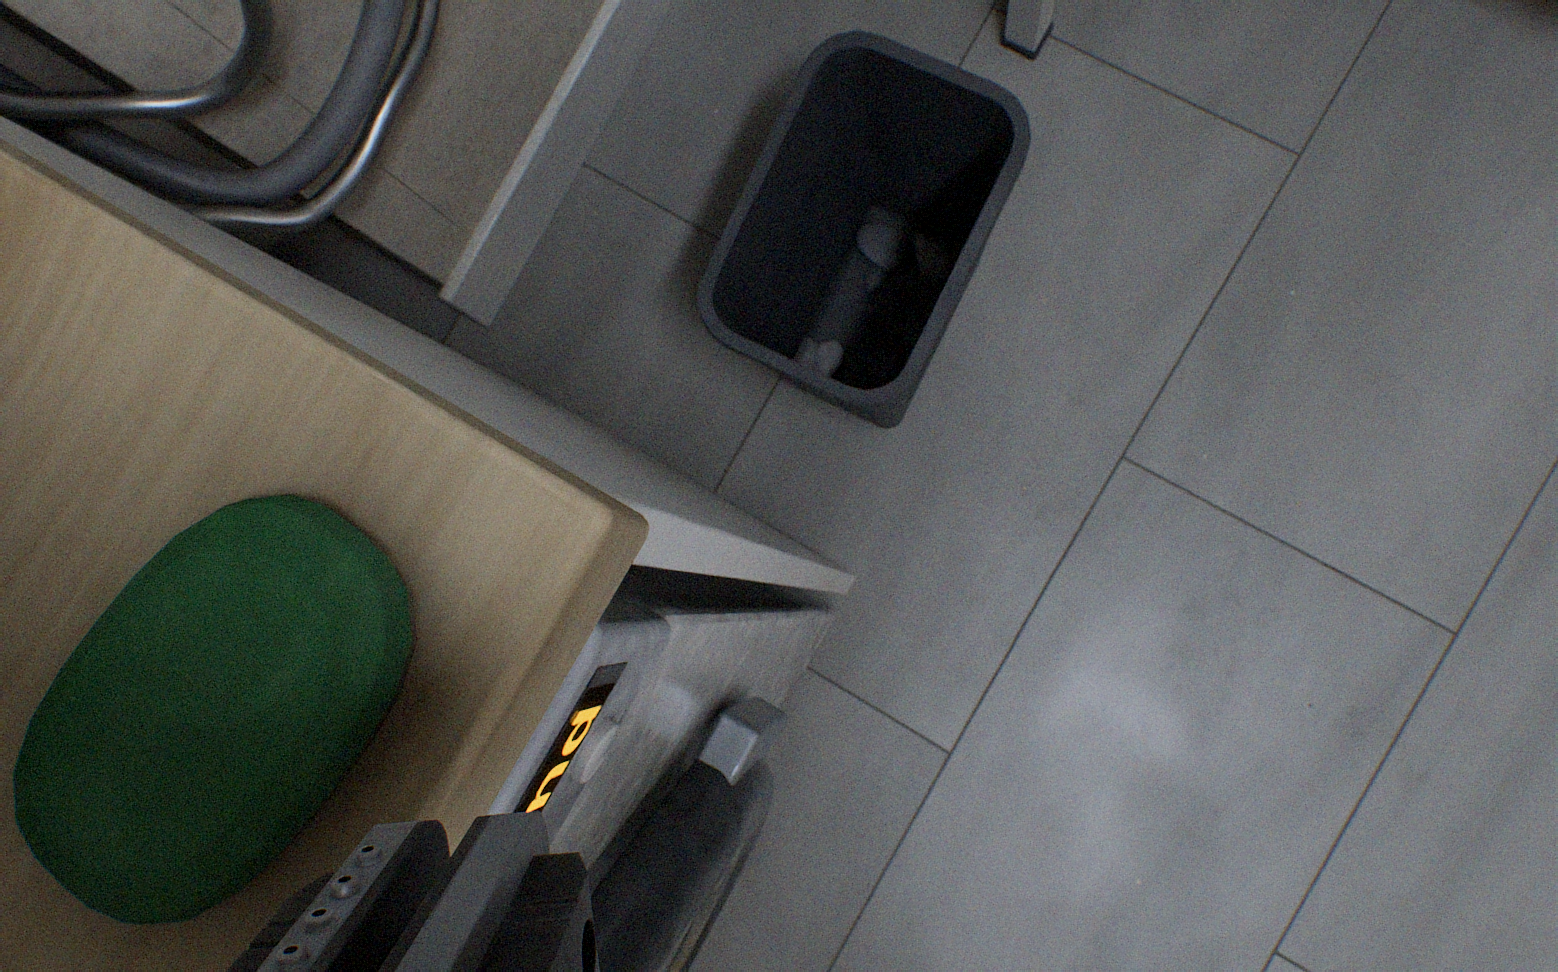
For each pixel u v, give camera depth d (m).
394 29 0.772
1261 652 1.107
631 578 0.500
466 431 0.263
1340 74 1.141
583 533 0.256
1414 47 1.135
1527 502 1.088
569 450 0.418
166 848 0.235
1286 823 1.092
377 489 0.263
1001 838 1.123
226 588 0.238
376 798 0.257
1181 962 1.094
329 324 0.353
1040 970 1.109
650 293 1.213
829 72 0.918
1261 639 1.108
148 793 0.236
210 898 0.241
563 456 0.363
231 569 0.238
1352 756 1.090
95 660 0.240
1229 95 1.153
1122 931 1.103
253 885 0.259
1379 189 1.128
